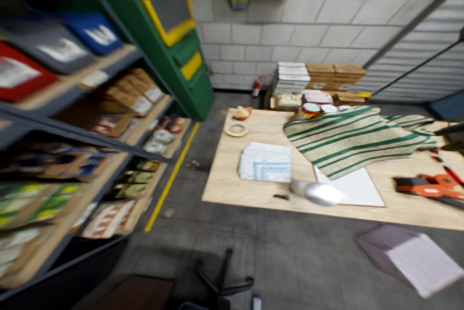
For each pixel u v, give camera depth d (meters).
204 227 1.012
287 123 0.512
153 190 1.086
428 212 0.338
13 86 0.392
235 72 1.705
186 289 0.816
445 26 1.032
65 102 0.486
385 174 0.400
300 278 0.843
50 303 0.547
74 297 0.640
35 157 0.550
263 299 0.790
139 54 0.759
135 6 0.589
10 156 0.514
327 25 1.122
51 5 0.618
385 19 1.046
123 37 0.714
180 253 0.920
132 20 0.646
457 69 1.343
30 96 0.427
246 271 0.864
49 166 0.598
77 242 0.817
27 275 0.466
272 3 1.021
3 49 0.366
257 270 0.866
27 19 0.549
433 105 1.752
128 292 0.716
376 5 0.974
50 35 0.443
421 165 0.418
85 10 0.624
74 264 0.640
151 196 1.072
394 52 1.251
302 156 0.440
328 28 1.145
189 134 1.582
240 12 1.095
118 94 0.733
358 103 1.181
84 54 0.541
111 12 0.590
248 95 2.065
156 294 0.722
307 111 0.434
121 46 0.686
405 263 0.740
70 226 0.562
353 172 0.401
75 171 0.584
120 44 0.679
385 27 1.096
